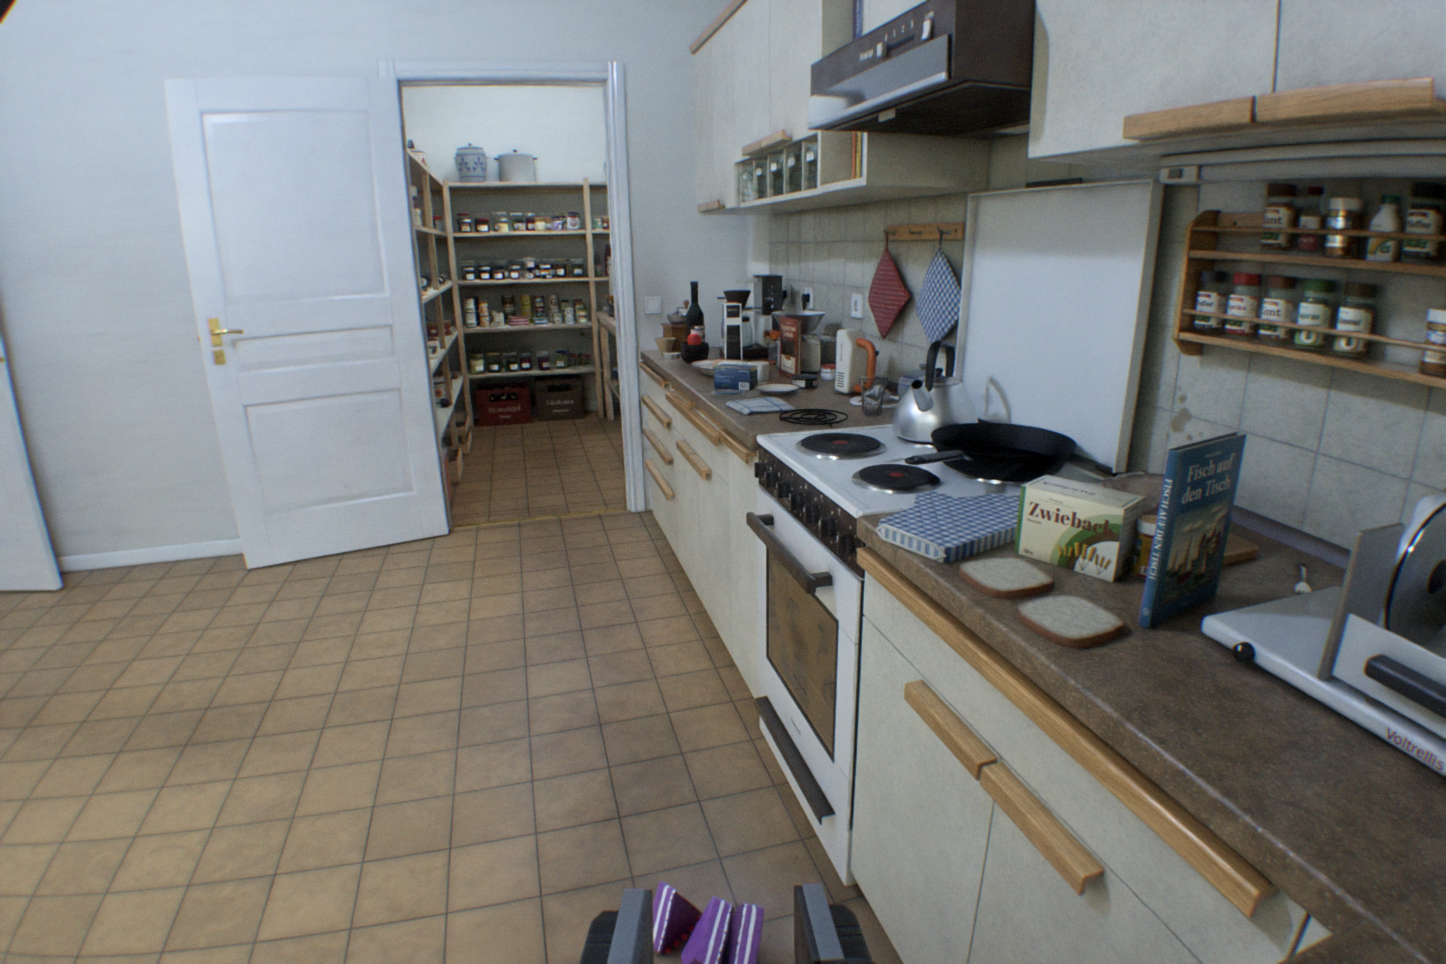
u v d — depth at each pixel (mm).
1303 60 711
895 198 2210
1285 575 1022
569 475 4590
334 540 3387
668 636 2681
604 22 3221
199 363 3148
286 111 2837
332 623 2774
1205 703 736
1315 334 1021
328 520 3351
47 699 2207
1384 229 909
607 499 4147
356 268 3134
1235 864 589
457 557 3381
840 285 2700
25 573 2947
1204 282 1227
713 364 2703
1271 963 574
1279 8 727
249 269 2932
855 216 2526
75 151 2737
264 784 1897
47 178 2728
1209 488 878
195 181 2741
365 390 3284
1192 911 662
